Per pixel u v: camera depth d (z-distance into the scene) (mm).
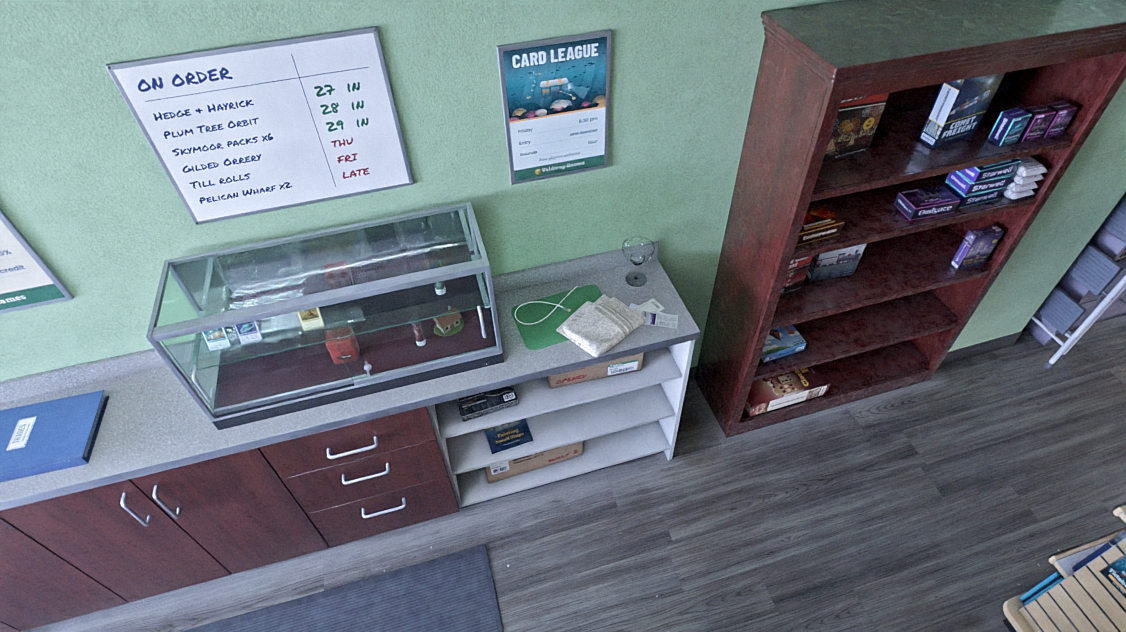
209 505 2033
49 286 1762
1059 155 2179
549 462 2642
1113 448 2787
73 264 1751
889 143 2101
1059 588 2022
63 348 1934
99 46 1404
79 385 2028
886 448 2815
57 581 2086
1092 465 2731
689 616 2338
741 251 2328
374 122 1706
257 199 1764
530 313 2208
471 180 1939
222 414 1879
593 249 2295
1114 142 2269
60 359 1959
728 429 2824
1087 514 2576
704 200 2283
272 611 2373
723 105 2014
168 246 1798
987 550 2483
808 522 2583
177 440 1876
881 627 2295
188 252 1830
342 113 1663
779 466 2764
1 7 1302
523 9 1622
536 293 2283
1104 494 2635
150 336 1583
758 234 2178
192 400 1978
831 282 2498
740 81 1968
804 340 2640
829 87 1634
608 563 2483
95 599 2227
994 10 1795
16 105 1437
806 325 2772
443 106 1744
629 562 2484
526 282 2286
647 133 2005
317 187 1792
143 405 1968
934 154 2050
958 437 2846
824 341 2705
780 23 1753
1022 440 2827
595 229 2229
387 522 2431
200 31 1443
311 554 2530
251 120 1607
